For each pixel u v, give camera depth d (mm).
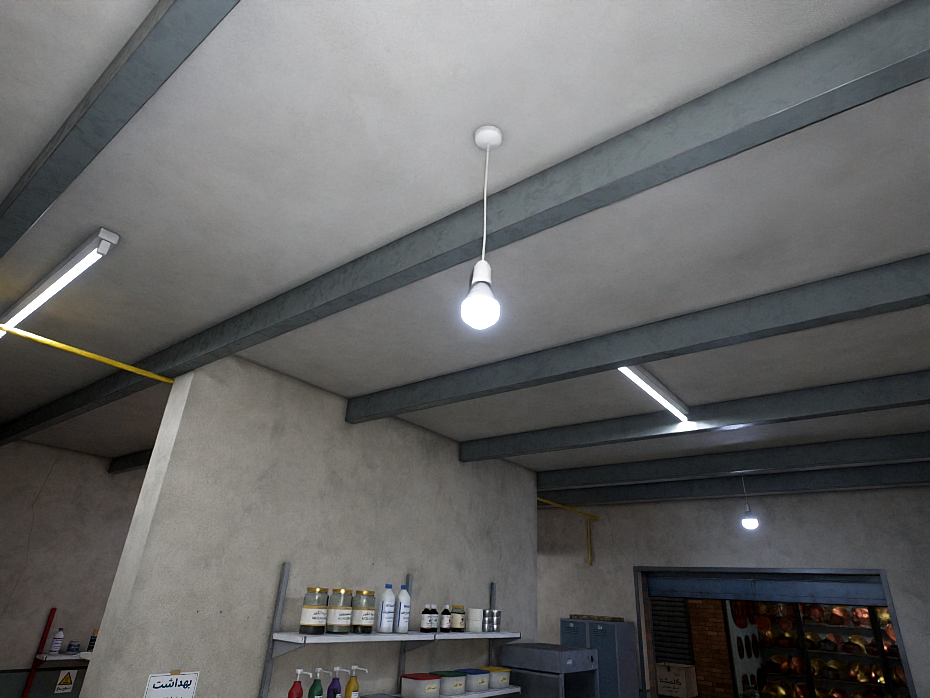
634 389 2890
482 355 2591
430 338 2450
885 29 1013
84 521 5001
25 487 4717
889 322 2103
